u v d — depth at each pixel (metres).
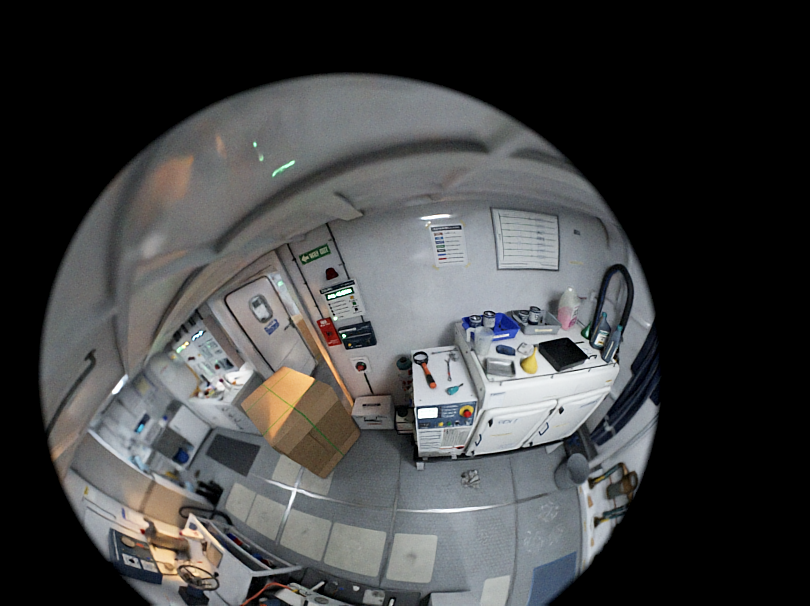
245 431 2.398
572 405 0.459
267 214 0.305
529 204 0.356
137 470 0.796
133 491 0.648
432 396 0.805
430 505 1.101
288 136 0.081
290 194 0.275
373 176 0.255
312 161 0.171
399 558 0.828
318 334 1.444
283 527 1.259
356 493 1.401
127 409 1.547
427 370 0.911
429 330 1.212
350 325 1.322
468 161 0.145
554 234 0.388
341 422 1.594
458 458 1.051
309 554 1.001
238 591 0.382
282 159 0.136
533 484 0.784
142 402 1.886
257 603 0.401
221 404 1.805
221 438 2.617
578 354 0.426
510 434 0.722
